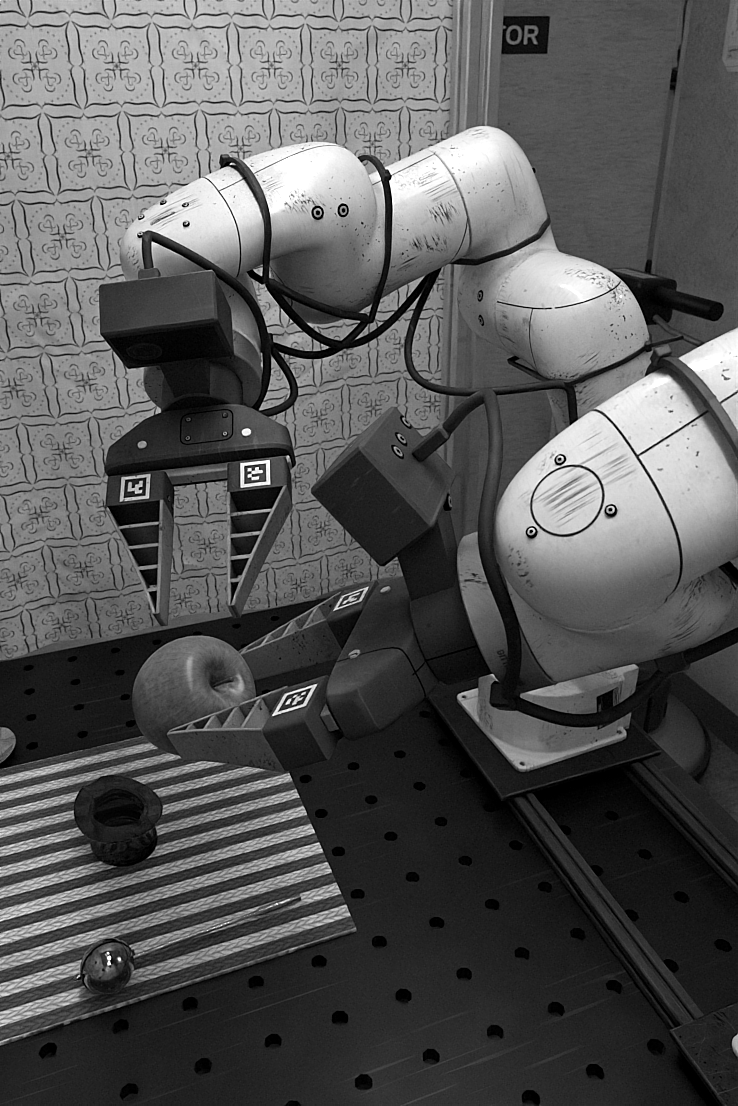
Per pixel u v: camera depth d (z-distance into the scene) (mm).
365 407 1091
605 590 307
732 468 286
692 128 1895
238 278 562
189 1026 631
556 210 2015
